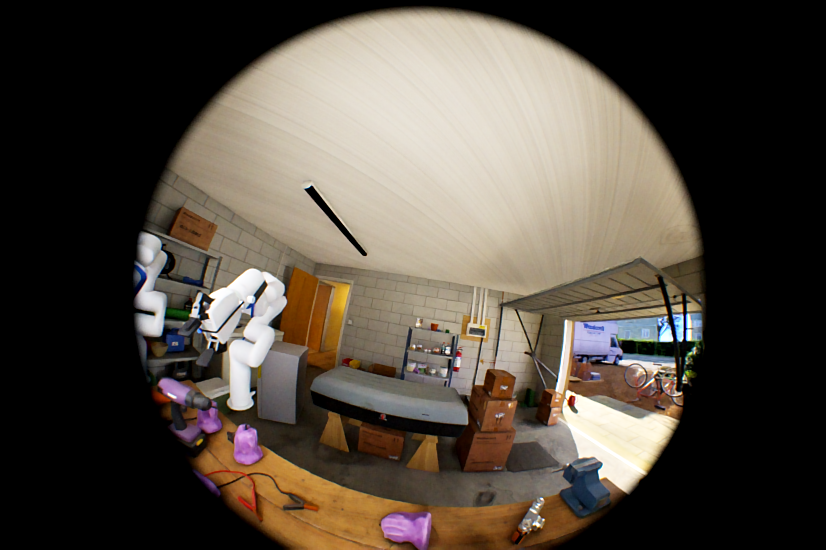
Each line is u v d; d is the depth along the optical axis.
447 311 3.347
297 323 2.949
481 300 3.335
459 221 1.386
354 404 1.213
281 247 2.492
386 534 0.167
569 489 0.250
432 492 0.867
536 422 2.015
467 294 3.395
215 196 1.023
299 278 2.844
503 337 3.209
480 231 1.467
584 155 0.478
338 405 1.220
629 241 0.831
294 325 2.853
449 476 1.060
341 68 0.313
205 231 0.934
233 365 0.435
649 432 0.859
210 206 1.056
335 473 0.878
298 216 1.577
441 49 0.253
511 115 0.455
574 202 0.788
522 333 3.205
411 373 2.758
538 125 0.452
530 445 1.431
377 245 2.197
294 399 1.322
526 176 0.757
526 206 0.995
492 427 1.219
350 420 1.658
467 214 1.267
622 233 0.803
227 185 0.910
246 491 0.147
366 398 1.239
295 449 0.964
